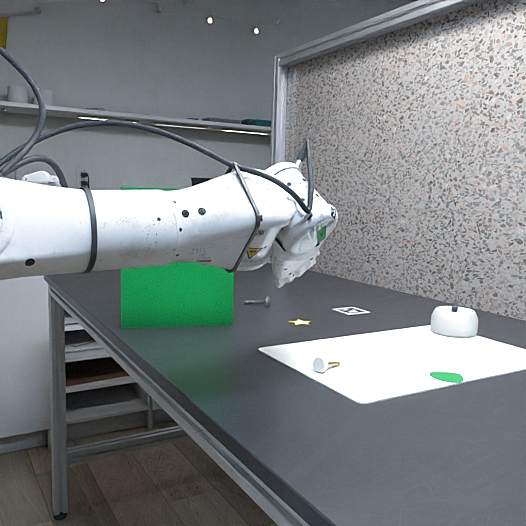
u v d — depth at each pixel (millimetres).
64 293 1405
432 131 1411
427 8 1359
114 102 2871
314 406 687
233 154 3255
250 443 581
